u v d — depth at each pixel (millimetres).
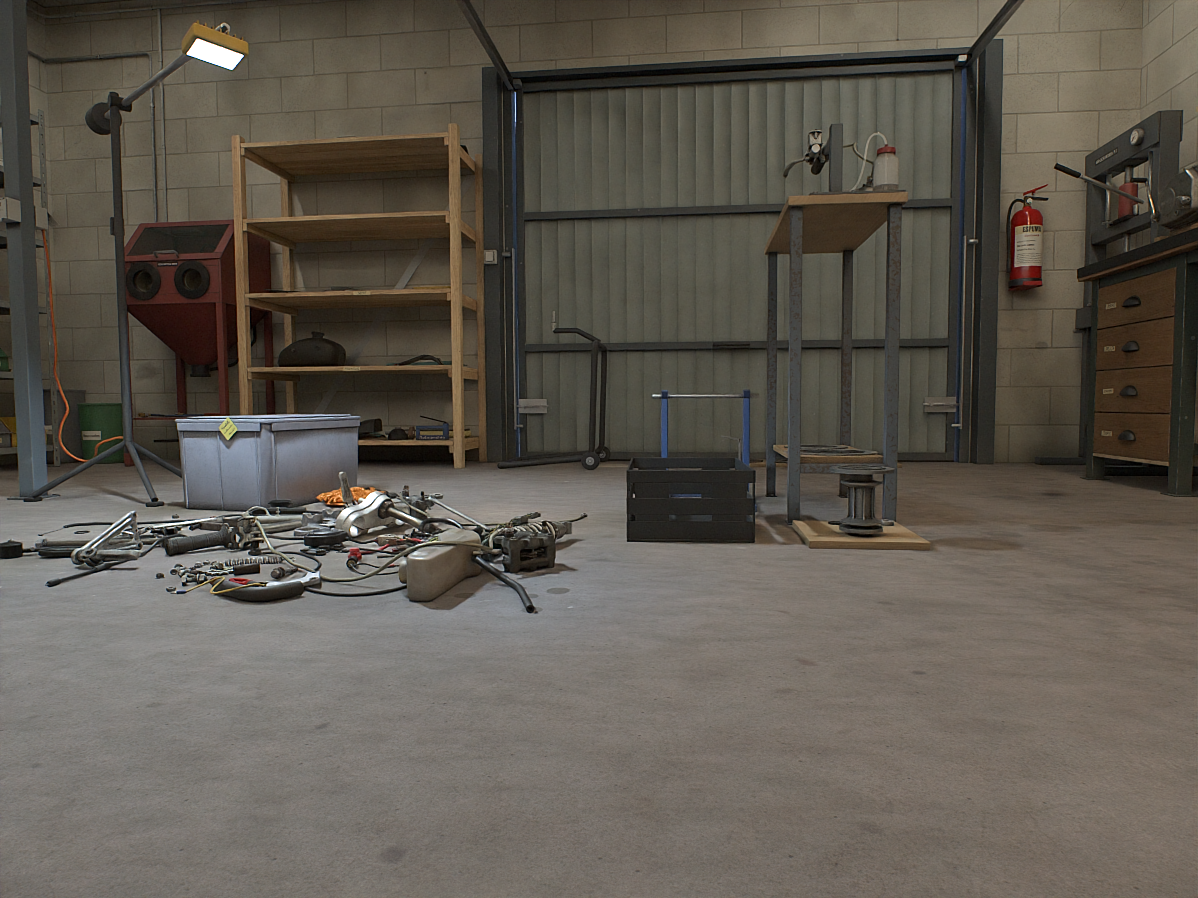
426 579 1225
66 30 4378
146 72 4336
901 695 830
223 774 659
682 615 1149
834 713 783
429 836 564
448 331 4223
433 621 1123
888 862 528
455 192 3665
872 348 4011
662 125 4067
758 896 493
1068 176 3794
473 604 1218
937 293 3958
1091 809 593
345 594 1268
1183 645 988
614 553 1624
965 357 3909
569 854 540
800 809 598
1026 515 2124
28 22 4281
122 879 511
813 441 4082
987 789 626
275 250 4312
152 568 1492
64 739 727
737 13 3932
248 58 4259
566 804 608
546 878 513
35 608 1199
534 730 747
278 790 631
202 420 2284
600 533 1874
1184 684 852
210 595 1280
